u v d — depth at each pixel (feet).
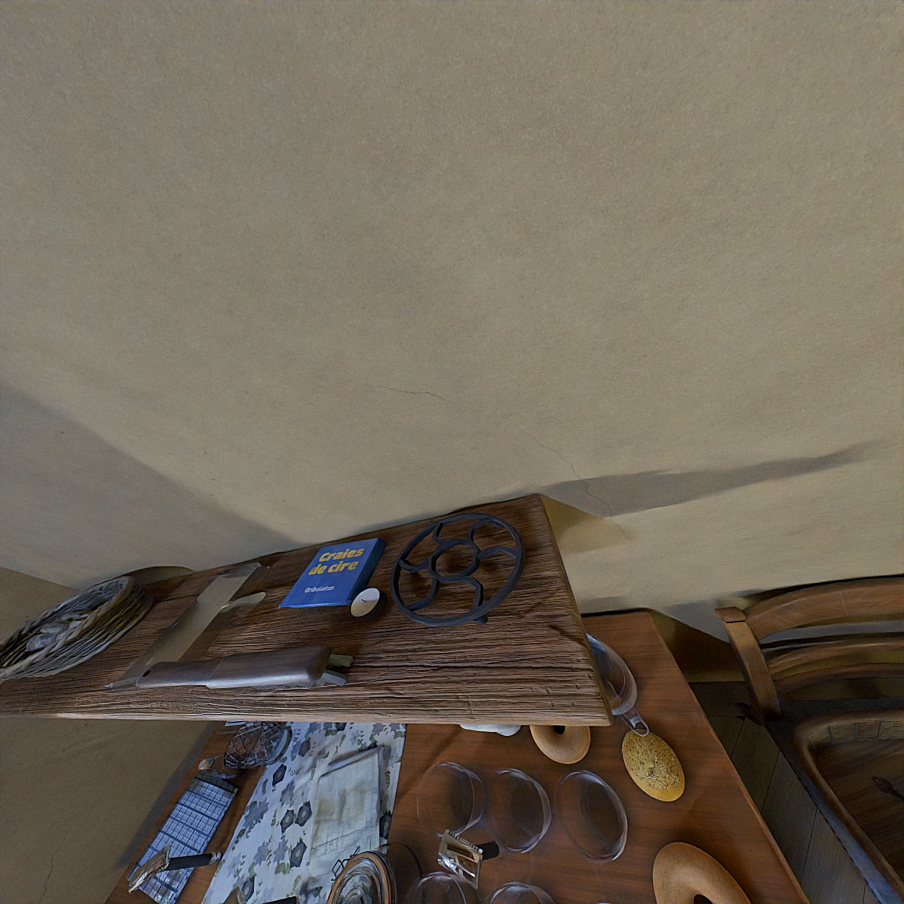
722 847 1.103
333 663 0.853
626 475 1.129
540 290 0.715
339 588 1.094
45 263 0.726
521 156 0.562
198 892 1.571
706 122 0.522
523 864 1.244
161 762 2.211
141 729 2.201
